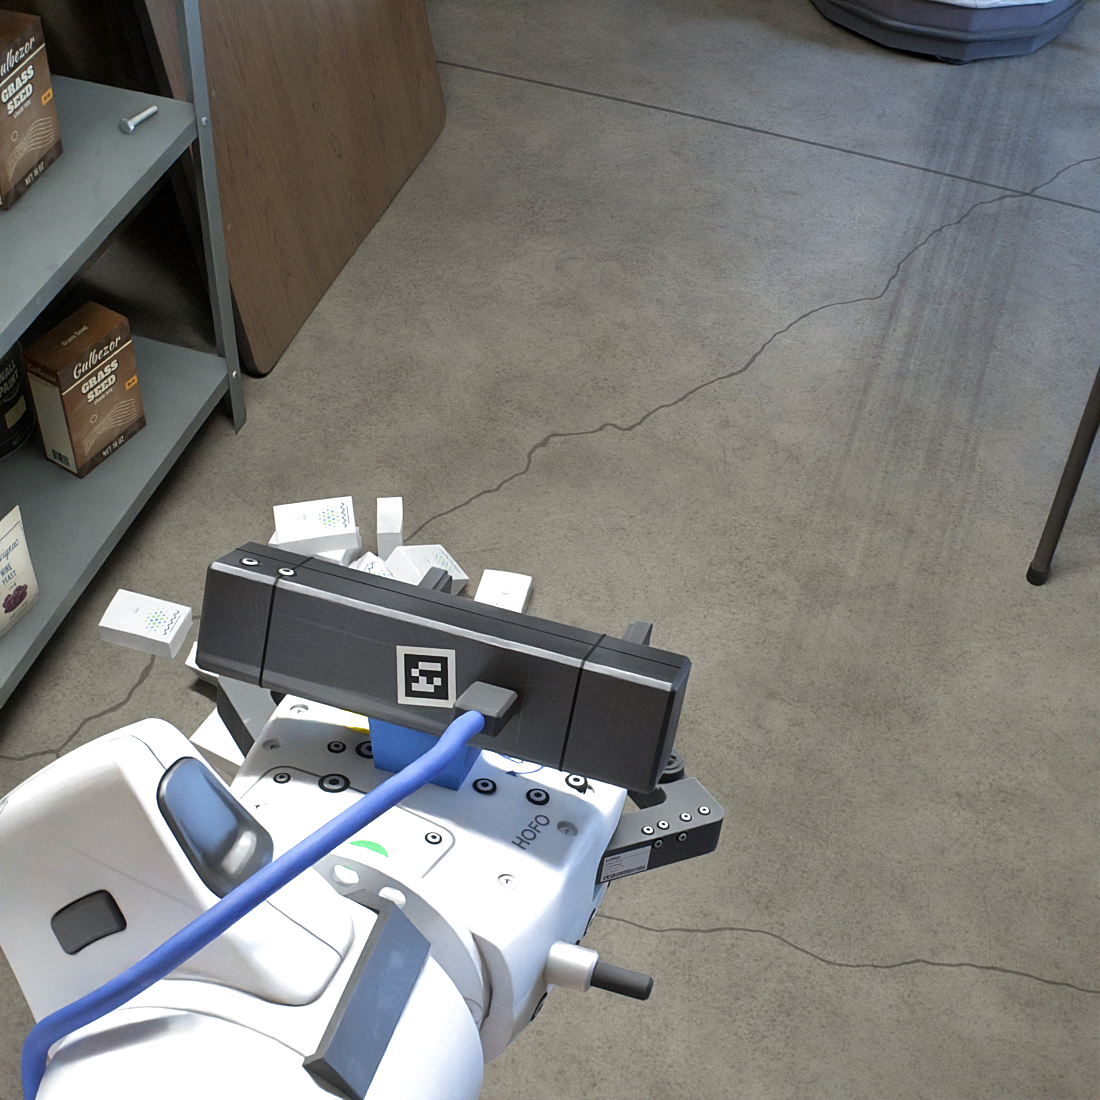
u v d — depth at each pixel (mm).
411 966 367
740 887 1996
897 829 2060
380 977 357
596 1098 1804
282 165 2527
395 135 2870
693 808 481
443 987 375
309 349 2626
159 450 2289
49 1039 346
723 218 2906
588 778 425
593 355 2643
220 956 347
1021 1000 1902
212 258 2296
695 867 2013
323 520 2242
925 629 2285
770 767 2118
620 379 2607
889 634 2276
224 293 2315
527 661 420
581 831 443
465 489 2431
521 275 2773
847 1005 1892
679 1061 1838
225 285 2311
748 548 2374
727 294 2762
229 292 2330
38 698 2141
